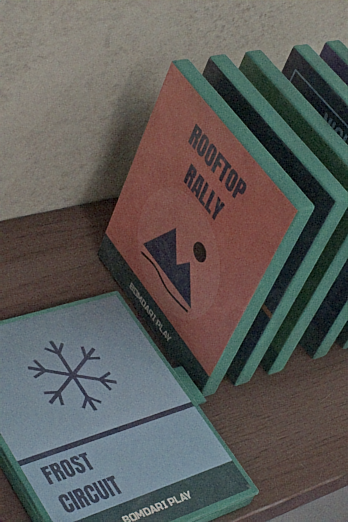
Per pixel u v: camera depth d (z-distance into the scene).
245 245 0.702
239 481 0.716
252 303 0.712
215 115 0.701
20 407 0.702
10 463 0.673
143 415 0.728
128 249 0.802
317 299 0.760
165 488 0.694
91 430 0.707
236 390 0.787
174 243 0.759
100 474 0.686
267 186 0.676
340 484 0.776
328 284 0.752
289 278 0.722
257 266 0.697
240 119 0.729
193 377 0.771
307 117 0.728
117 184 0.884
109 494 0.678
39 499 0.661
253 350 0.765
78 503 0.667
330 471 0.764
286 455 0.762
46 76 0.754
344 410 0.807
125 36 0.768
